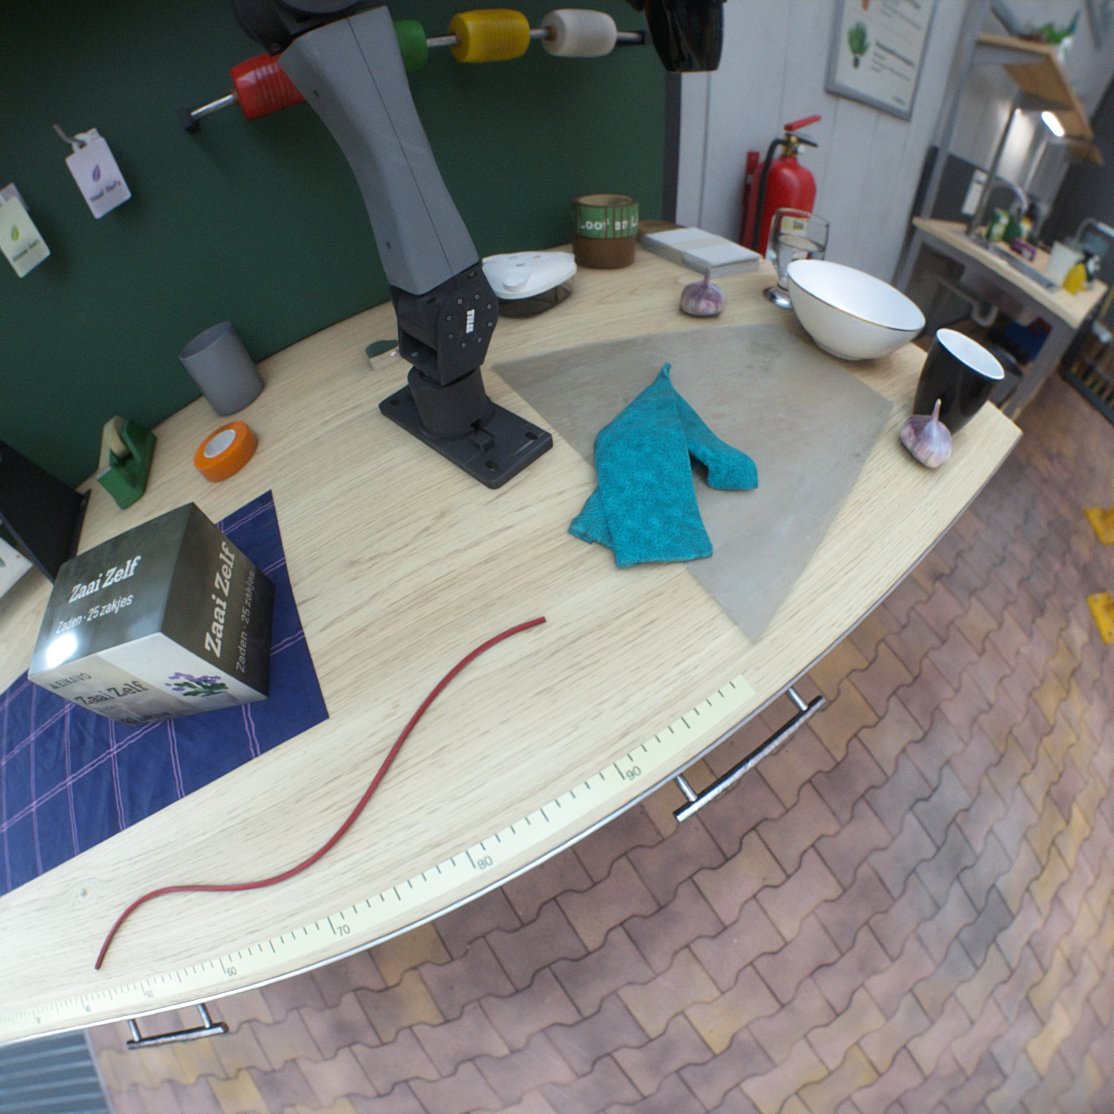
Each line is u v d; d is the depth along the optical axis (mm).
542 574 321
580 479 364
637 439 342
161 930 199
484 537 342
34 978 152
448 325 295
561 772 251
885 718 1044
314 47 110
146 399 484
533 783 249
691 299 472
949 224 1022
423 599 319
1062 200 1259
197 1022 715
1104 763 771
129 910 201
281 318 530
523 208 580
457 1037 755
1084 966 471
